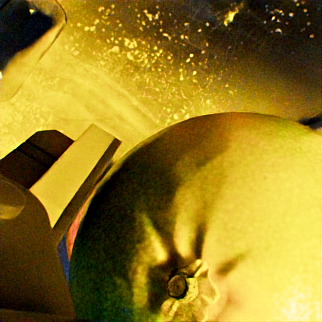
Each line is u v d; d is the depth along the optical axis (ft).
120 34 1.170
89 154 0.272
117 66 1.170
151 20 1.170
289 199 0.266
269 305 0.252
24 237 0.177
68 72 1.171
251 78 1.166
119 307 0.281
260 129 0.303
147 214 0.285
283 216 0.262
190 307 0.259
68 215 0.211
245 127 0.305
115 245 0.291
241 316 0.253
